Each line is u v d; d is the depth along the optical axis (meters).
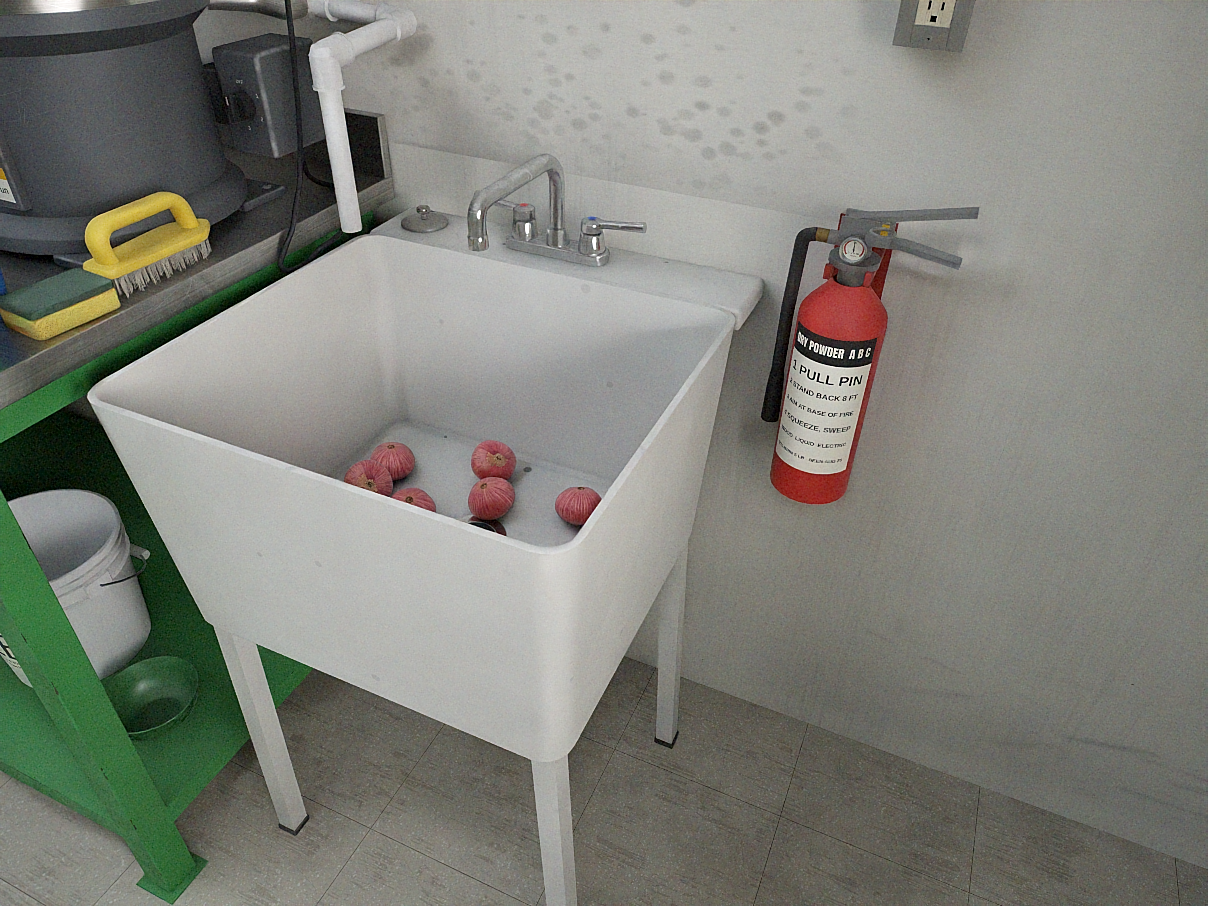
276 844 1.373
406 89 1.202
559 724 0.875
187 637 1.495
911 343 1.101
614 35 1.043
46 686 1.014
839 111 0.985
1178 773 1.300
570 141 1.143
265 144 1.118
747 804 1.450
